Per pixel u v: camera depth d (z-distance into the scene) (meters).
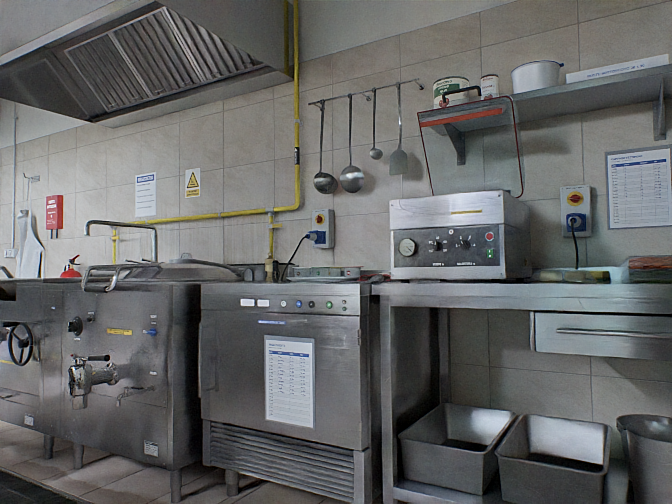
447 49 2.331
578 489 1.423
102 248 3.696
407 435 1.777
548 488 1.466
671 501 1.325
